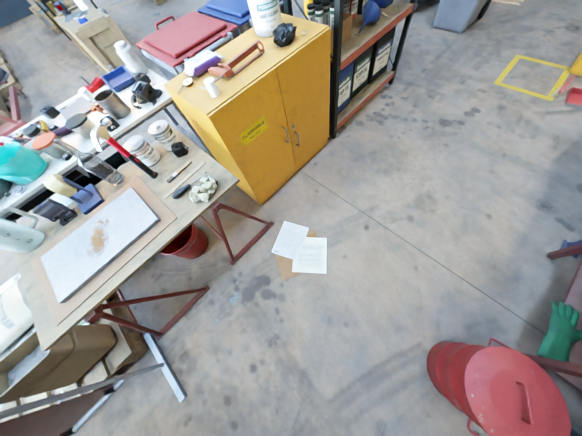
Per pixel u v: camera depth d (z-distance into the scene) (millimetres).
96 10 2564
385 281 1359
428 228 1477
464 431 1009
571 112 1759
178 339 1364
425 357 1157
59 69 3485
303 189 1762
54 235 1024
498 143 1715
